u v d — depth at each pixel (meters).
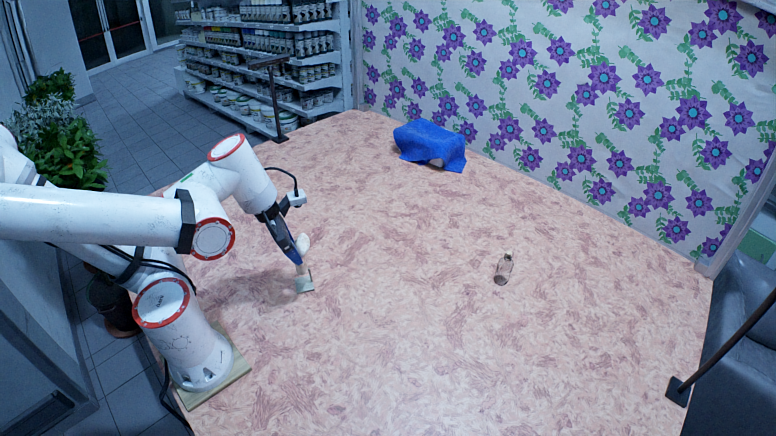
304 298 0.854
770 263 1.179
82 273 1.932
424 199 1.169
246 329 0.778
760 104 0.594
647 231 1.012
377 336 0.773
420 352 0.741
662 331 0.737
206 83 4.549
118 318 1.529
